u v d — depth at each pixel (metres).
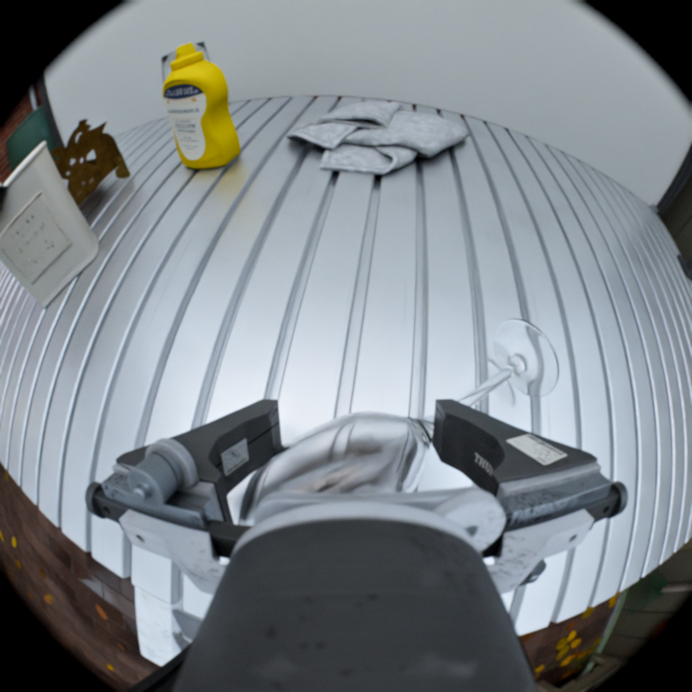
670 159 0.256
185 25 0.219
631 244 0.317
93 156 0.404
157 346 0.206
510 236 0.276
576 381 0.211
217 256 0.245
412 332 0.219
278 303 0.225
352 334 0.230
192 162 0.298
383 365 0.208
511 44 0.247
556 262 0.264
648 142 0.269
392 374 0.205
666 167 0.286
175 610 0.262
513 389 0.203
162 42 0.241
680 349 0.233
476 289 0.249
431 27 0.264
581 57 0.193
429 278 0.241
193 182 0.299
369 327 0.220
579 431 0.194
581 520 0.056
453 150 0.349
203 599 0.131
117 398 0.186
